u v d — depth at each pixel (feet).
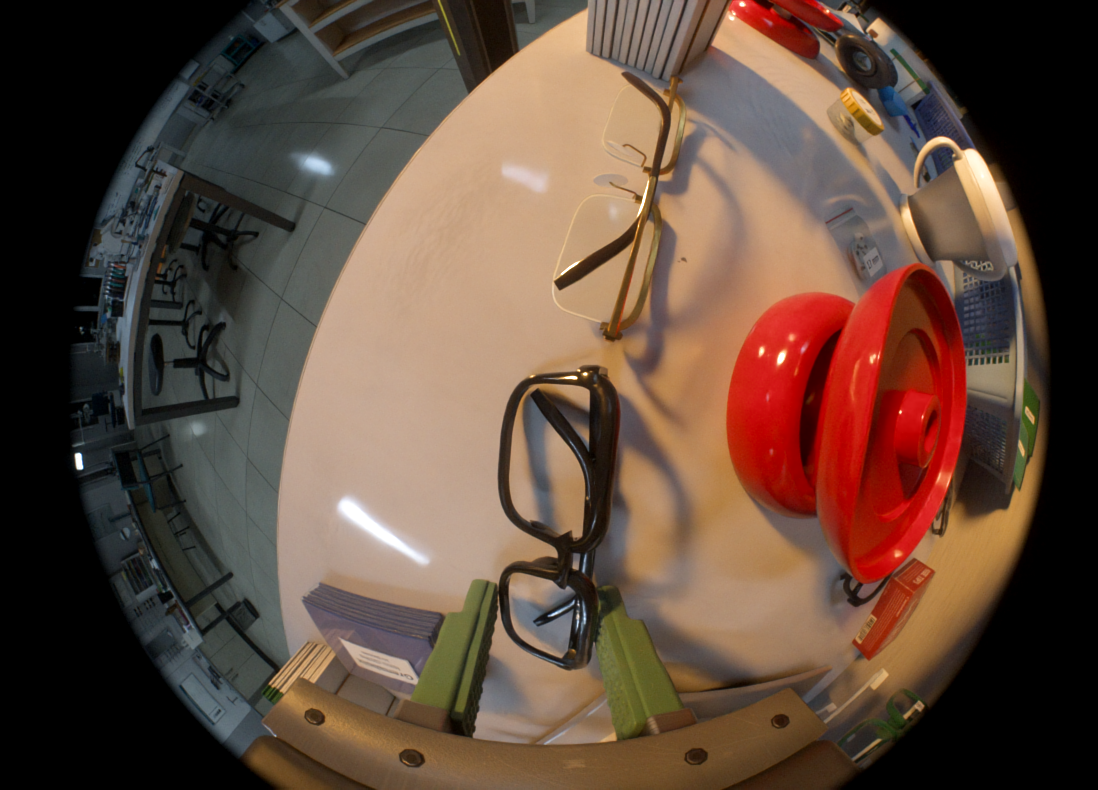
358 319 0.362
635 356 0.358
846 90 0.193
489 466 0.372
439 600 0.394
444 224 0.350
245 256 3.084
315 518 0.390
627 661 0.208
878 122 0.189
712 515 0.371
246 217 3.023
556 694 0.411
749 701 0.340
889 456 0.176
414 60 2.754
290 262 3.082
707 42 0.272
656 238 0.334
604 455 0.283
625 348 0.358
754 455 0.309
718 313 0.351
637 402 0.362
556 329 0.358
